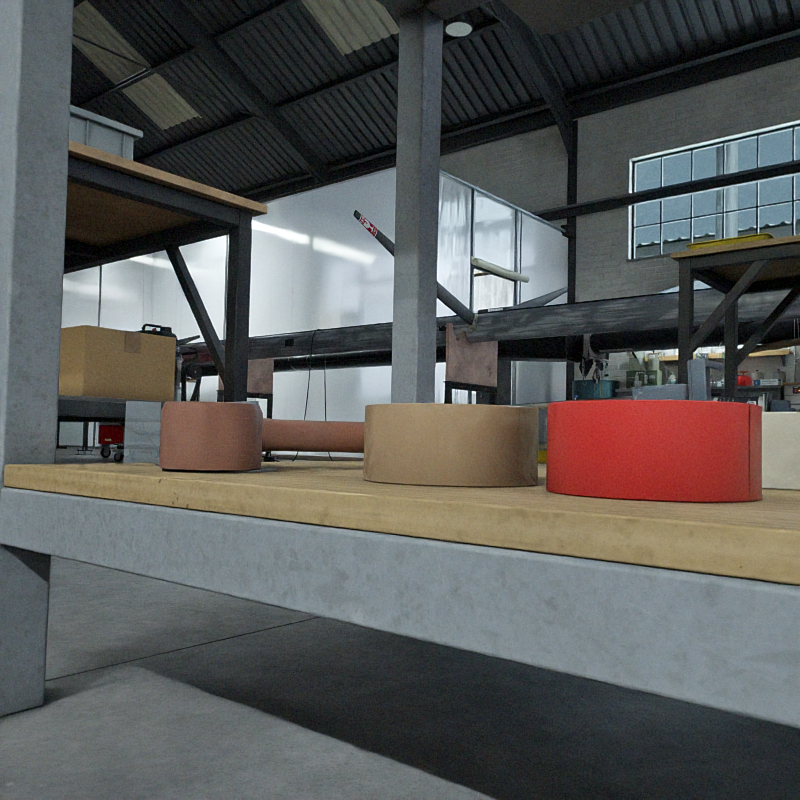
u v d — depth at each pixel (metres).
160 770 0.517
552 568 0.298
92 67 12.721
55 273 0.644
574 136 10.299
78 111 1.912
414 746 0.566
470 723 0.614
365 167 12.579
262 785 0.497
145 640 0.841
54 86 0.645
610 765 0.541
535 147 10.682
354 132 12.092
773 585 0.249
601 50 9.467
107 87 13.002
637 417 0.361
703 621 0.261
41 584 0.632
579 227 10.191
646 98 9.667
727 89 9.069
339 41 10.585
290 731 0.589
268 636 0.868
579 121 10.272
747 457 0.368
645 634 0.274
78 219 2.392
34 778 0.502
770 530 0.251
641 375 9.100
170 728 0.591
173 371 2.282
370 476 0.466
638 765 0.542
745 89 8.939
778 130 8.773
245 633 0.879
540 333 5.010
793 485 0.485
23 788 0.488
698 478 0.356
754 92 8.875
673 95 9.476
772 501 0.378
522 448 0.452
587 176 10.156
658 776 0.525
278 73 11.474
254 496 0.415
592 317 4.758
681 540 0.269
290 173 13.527
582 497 0.373
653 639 0.272
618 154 9.894
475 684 0.713
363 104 11.495
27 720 0.602
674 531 0.271
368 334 5.944
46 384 0.637
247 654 0.795
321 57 10.936
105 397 2.109
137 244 2.578
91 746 0.554
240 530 0.418
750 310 4.181
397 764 0.534
